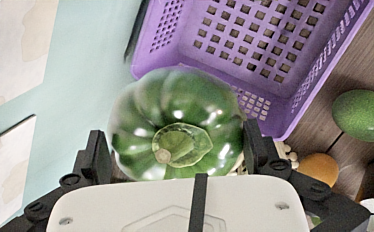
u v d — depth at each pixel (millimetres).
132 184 194
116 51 577
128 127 253
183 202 182
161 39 598
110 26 517
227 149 262
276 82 611
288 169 218
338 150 634
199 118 253
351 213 199
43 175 609
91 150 238
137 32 601
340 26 508
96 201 186
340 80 577
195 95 251
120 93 272
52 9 384
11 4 331
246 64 614
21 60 389
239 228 168
